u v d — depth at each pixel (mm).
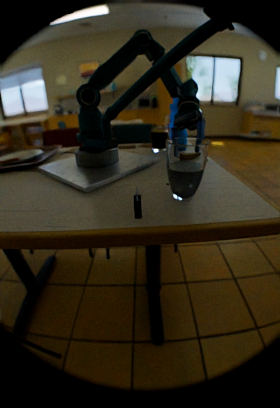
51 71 4291
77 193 407
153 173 511
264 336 670
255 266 1053
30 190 434
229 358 615
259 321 744
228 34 3900
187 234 279
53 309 850
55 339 710
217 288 942
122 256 1194
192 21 3446
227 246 1234
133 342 717
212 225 282
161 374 590
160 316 790
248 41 3944
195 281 997
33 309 840
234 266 1070
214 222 288
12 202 377
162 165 576
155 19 3412
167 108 4332
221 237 286
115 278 1036
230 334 715
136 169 526
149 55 475
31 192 423
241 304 841
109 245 283
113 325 786
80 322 795
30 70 4200
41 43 3901
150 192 398
